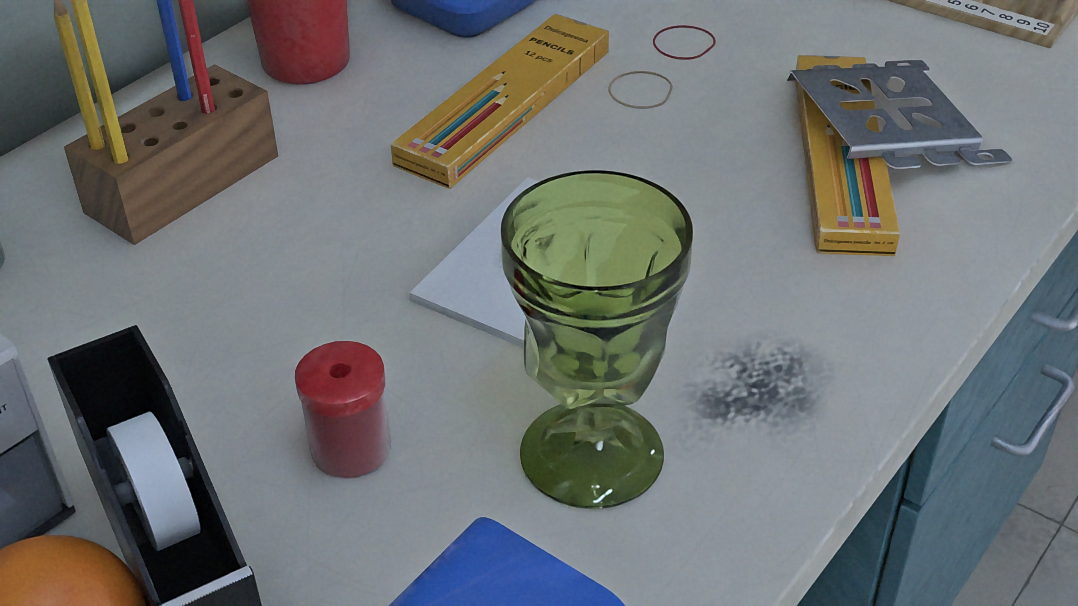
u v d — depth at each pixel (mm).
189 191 831
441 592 468
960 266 790
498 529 488
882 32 984
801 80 869
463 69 955
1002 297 769
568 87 936
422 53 971
